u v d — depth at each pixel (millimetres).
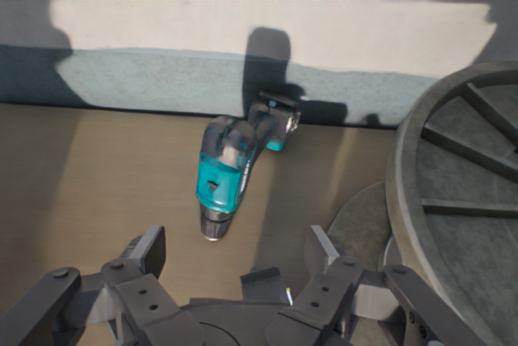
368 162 509
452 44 404
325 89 485
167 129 528
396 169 216
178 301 392
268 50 429
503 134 252
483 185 227
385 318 118
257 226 446
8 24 417
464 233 208
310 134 534
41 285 105
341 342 84
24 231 430
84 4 386
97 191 465
